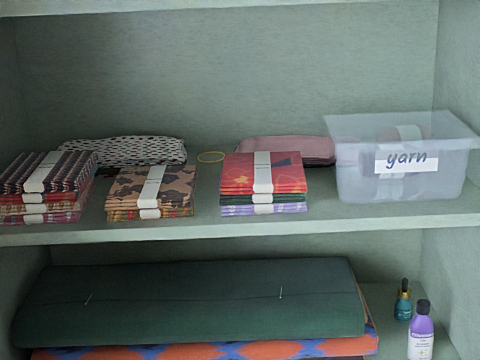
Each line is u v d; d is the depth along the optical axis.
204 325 1.020
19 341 1.025
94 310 1.049
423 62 1.189
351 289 1.075
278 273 1.133
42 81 1.187
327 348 1.053
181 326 1.021
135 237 0.918
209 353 1.048
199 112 1.214
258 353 1.049
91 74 1.184
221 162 1.149
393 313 1.249
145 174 1.019
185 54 1.174
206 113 1.215
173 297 1.073
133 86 1.194
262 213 0.938
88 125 1.219
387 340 1.171
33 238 0.916
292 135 1.201
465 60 1.033
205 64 1.182
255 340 1.054
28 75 1.182
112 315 1.035
